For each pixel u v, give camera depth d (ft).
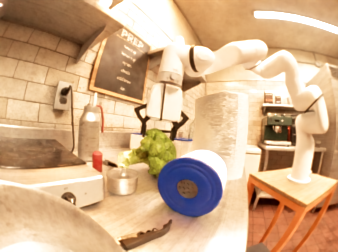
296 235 1.389
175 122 1.245
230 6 3.554
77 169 0.569
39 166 0.420
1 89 0.558
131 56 2.380
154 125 3.311
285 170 1.652
